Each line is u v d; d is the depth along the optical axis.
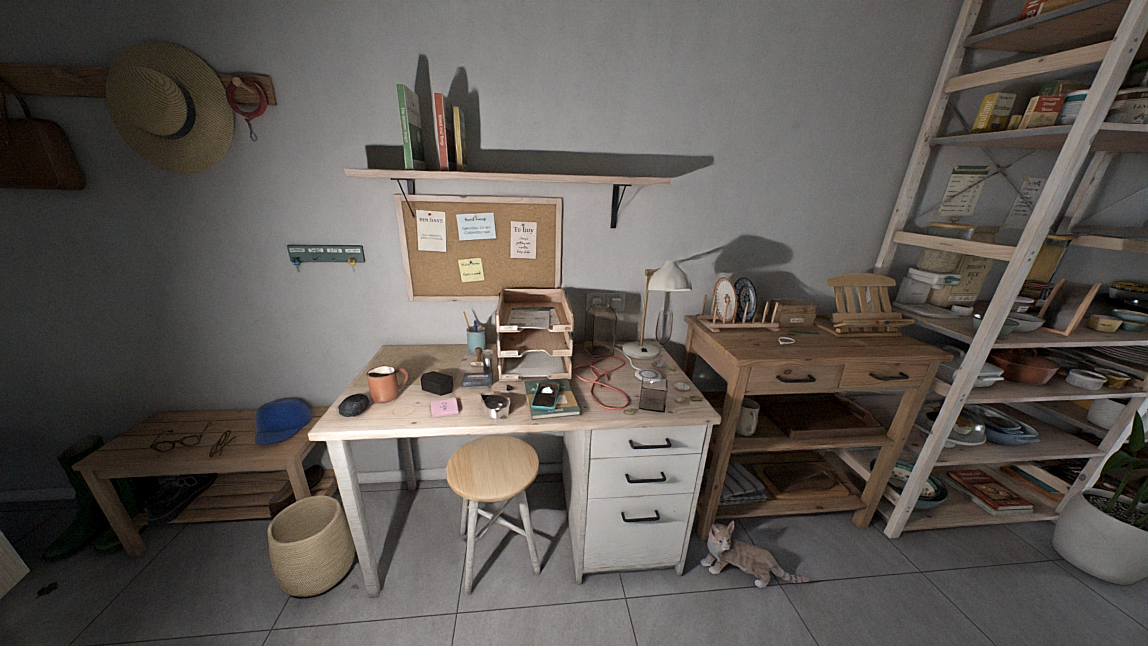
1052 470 1.981
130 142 1.219
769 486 1.718
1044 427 1.749
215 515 1.511
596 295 1.627
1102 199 1.710
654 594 1.399
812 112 1.449
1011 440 1.592
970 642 1.277
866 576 1.486
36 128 1.156
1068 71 1.488
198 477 1.614
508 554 1.534
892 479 1.867
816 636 1.282
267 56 1.220
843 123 1.475
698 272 1.645
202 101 1.205
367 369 1.397
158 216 1.358
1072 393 1.460
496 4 1.230
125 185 1.312
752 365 1.289
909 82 1.444
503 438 1.497
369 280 1.516
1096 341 1.356
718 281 1.584
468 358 1.507
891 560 1.552
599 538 1.345
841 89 1.429
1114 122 1.166
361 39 1.228
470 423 1.107
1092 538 1.478
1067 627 1.329
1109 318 1.475
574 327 1.682
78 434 1.635
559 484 1.895
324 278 1.496
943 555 1.579
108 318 1.470
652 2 1.269
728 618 1.328
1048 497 1.822
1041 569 1.532
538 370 1.393
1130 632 1.319
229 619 1.285
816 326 1.603
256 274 1.464
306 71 1.245
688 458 1.248
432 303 1.577
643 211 1.524
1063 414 1.737
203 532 1.592
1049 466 2.020
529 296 1.557
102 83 1.189
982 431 1.640
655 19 1.288
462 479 1.288
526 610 1.336
